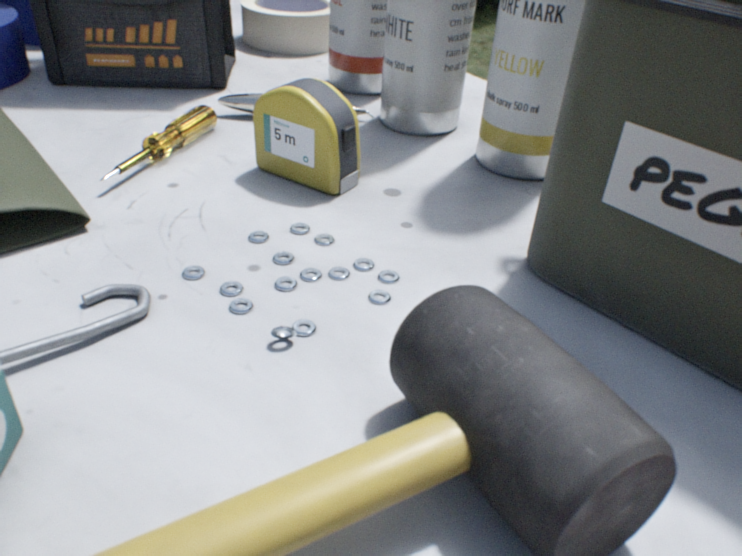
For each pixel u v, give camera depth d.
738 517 0.245
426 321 0.250
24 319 0.315
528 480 0.201
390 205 0.429
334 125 0.412
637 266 0.316
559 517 0.193
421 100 0.508
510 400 0.214
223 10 0.630
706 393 0.299
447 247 0.391
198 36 0.559
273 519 0.197
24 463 0.247
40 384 0.280
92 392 0.278
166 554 0.188
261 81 0.614
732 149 0.265
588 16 0.294
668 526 0.240
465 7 0.477
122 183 0.433
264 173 0.457
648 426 0.206
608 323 0.338
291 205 0.422
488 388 0.221
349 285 0.353
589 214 0.326
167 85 0.581
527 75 0.429
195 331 0.315
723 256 0.283
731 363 0.297
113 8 0.541
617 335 0.331
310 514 0.200
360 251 0.382
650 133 0.287
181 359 0.298
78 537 0.223
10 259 0.355
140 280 0.346
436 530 0.233
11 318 0.315
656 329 0.320
